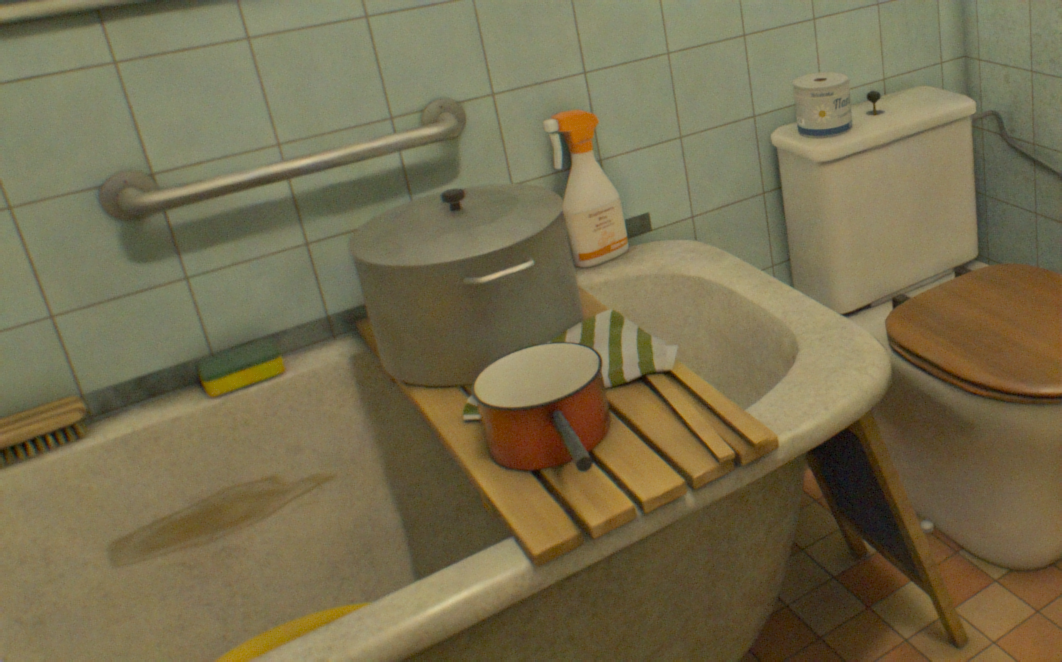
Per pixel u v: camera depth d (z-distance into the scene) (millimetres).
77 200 1377
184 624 1488
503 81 1680
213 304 1501
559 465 1228
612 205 1774
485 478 1215
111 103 1376
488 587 1083
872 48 2113
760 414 1329
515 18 1669
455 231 1400
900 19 2140
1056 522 1860
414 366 1403
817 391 1368
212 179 1407
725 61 1916
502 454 1221
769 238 2065
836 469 1763
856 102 2119
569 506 1164
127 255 1424
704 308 1728
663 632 1326
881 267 1983
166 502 1453
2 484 1339
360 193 1587
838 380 1389
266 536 1537
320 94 1523
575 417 1220
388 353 1421
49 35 1322
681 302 1749
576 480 1199
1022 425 1688
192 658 1497
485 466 1237
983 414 1712
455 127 1583
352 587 1614
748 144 1986
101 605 1426
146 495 1437
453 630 1066
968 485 1871
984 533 1897
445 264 1350
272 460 1525
